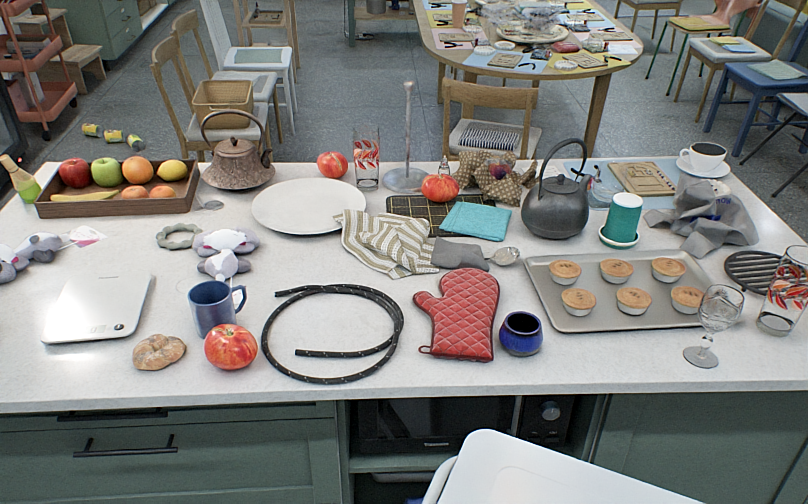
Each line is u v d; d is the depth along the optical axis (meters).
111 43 5.151
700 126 4.471
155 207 1.631
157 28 6.312
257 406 1.297
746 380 1.181
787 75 3.914
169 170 1.749
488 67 3.149
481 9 3.992
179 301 1.351
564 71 3.096
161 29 6.288
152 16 6.250
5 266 1.387
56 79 4.782
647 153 4.117
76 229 1.577
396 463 1.484
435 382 1.161
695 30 4.723
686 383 1.178
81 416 1.225
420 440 1.472
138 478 1.414
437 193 1.664
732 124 4.498
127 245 1.524
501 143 3.075
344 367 1.191
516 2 4.062
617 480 0.939
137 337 1.258
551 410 1.398
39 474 1.388
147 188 1.749
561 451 1.520
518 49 3.388
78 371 1.181
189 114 4.574
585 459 1.472
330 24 6.576
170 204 1.631
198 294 1.253
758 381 1.183
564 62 3.176
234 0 4.776
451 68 5.369
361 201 1.675
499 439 0.995
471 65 3.175
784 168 3.941
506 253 1.501
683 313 1.333
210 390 1.143
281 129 4.396
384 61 5.638
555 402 1.412
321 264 1.469
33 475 1.388
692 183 1.645
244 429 1.329
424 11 4.020
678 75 5.338
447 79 2.861
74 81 4.782
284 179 1.815
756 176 3.854
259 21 4.910
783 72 3.958
